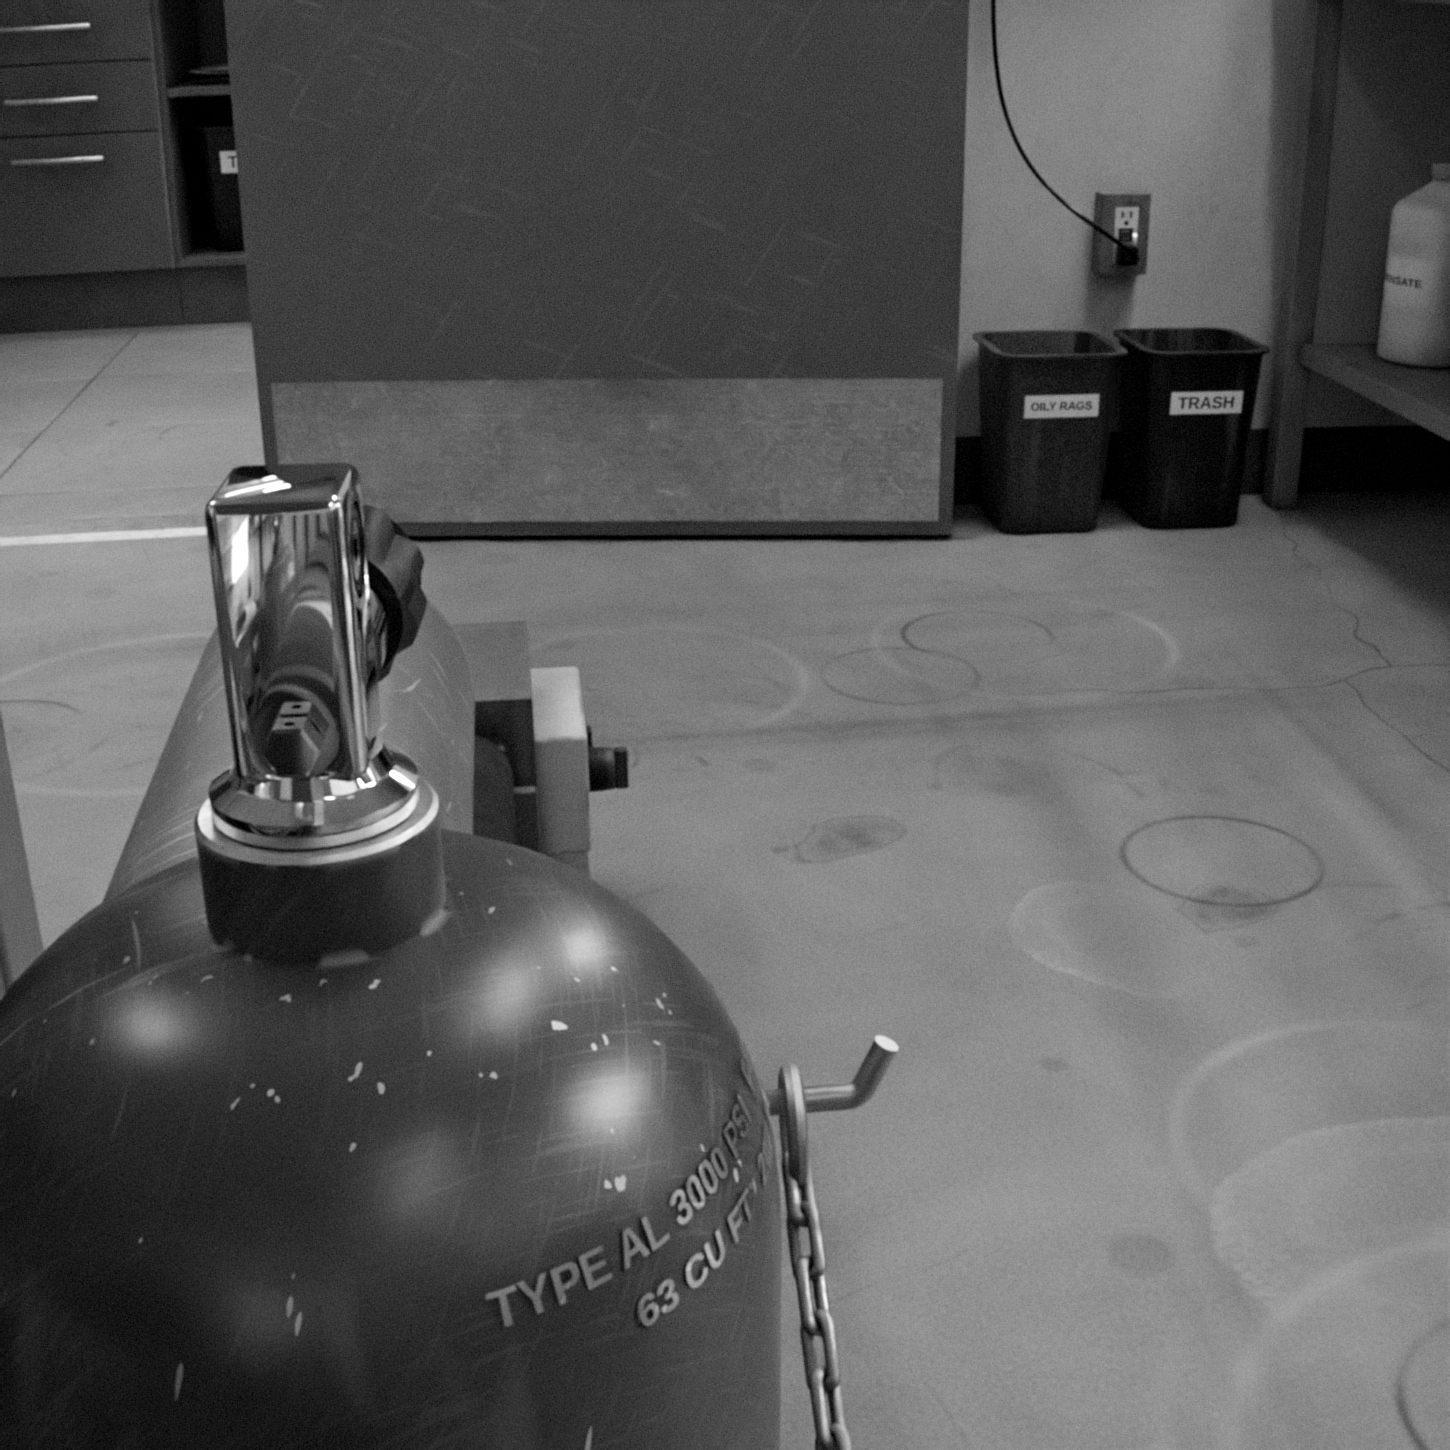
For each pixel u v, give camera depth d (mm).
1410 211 2432
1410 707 2015
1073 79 2548
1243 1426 1019
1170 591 2387
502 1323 321
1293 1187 1225
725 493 2567
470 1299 319
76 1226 321
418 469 2559
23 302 4096
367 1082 328
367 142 2385
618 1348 334
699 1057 371
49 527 2680
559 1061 343
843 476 2555
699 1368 353
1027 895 1617
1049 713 2004
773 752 1910
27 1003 360
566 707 1465
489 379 2509
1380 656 2164
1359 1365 1062
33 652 2201
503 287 2459
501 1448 324
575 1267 328
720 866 1672
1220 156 2615
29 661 2172
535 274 2452
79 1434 321
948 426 2526
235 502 325
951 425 2526
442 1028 339
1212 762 1880
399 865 352
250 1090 325
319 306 2472
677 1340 346
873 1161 1260
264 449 2551
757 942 1543
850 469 2551
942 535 2619
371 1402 314
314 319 2479
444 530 2595
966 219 2608
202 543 2611
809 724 1979
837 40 2328
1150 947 1530
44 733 1966
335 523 327
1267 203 2651
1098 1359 1074
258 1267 313
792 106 2362
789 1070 546
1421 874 1646
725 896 1619
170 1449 315
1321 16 2465
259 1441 313
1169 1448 1005
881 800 1801
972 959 1514
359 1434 314
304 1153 319
